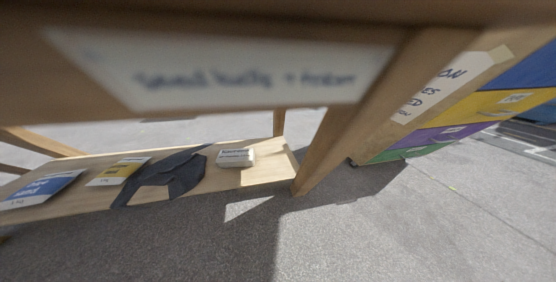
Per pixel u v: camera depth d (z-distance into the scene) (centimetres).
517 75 28.1
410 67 10.5
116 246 45.0
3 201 41.1
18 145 54.6
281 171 57.1
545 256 43.1
